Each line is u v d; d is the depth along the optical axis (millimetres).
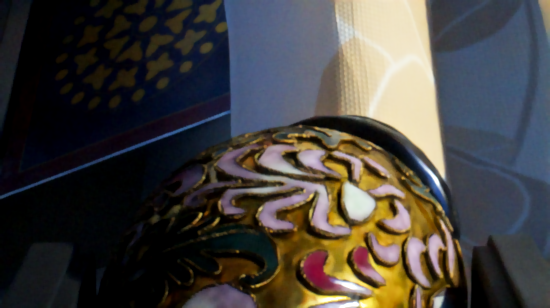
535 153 360
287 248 143
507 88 381
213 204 149
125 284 145
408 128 247
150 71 452
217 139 451
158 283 141
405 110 250
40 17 503
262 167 153
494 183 350
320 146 162
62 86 466
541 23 401
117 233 497
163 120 430
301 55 271
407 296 149
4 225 513
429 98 271
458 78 381
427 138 255
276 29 298
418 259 153
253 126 298
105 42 475
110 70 461
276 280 140
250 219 145
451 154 352
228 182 151
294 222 146
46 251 154
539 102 376
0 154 543
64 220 508
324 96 251
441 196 192
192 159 163
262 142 162
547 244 335
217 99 427
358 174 157
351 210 150
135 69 456
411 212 159
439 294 155
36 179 435
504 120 370
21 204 519
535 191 349
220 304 137
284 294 139
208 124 466
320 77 256
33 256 152
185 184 154
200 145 464
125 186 515
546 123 369
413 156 192
